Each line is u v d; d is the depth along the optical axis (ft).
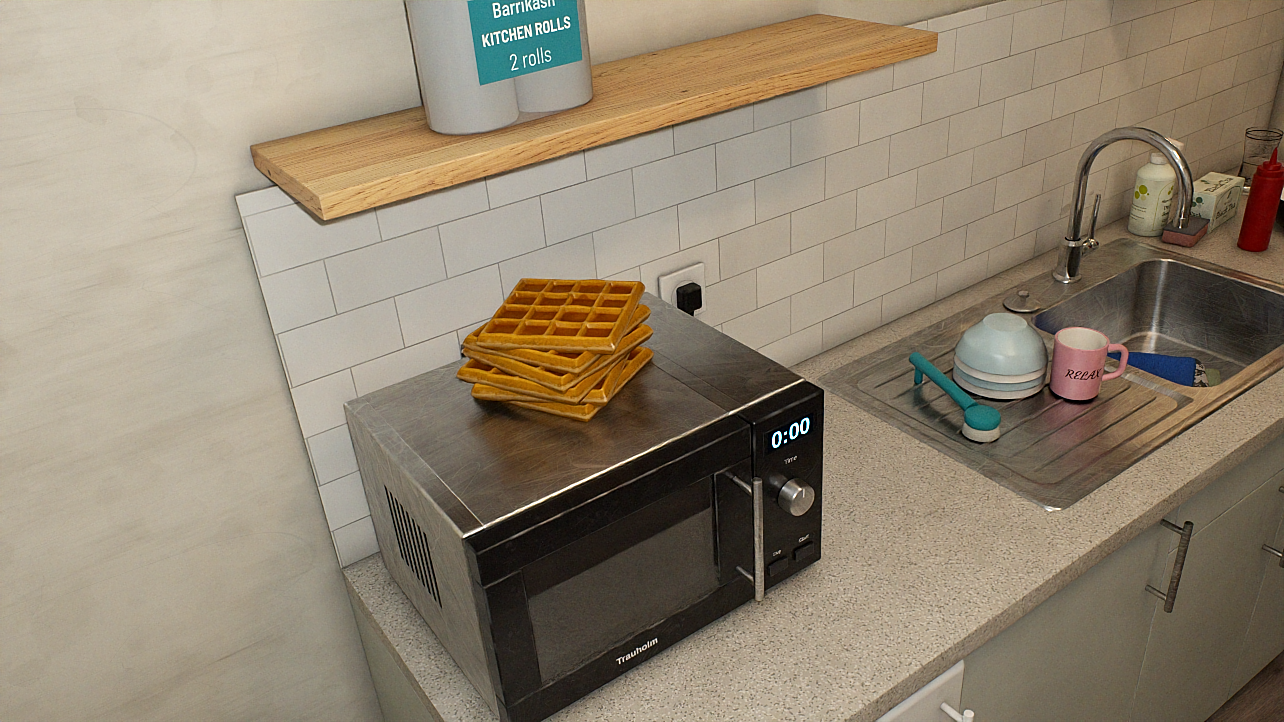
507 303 4.027
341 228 3.939
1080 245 6.346
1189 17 6.848
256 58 3.559
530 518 3.295
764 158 5.085
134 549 3.967
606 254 4.734
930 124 5.720
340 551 4.490
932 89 5.620
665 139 4.685
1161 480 4.643
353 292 4.068
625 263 4.819
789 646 3.920
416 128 3.675
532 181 4.357
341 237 3.953
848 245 5.697
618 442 3.635
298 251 3.874
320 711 4.794
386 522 4.099
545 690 3.575
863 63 4.217
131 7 3.283
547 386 3.701
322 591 4.549
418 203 4.088
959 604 4.049
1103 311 6.562
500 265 4.421
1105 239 7.012
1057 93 6.304
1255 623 6.385
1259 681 7.279
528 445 3.662
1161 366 6.279
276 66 3.608
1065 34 6.130
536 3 3.486
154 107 3.430
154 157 3.487
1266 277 6.332
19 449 3.585
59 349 3.539
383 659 4.399
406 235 4.109
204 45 3.448
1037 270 6.664
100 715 4.145
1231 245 6.777
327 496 4.348
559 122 3.603
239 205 3.683
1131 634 5.196
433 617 3.969
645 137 4.615
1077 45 6.240
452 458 3.625
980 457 4.889
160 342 3.730
